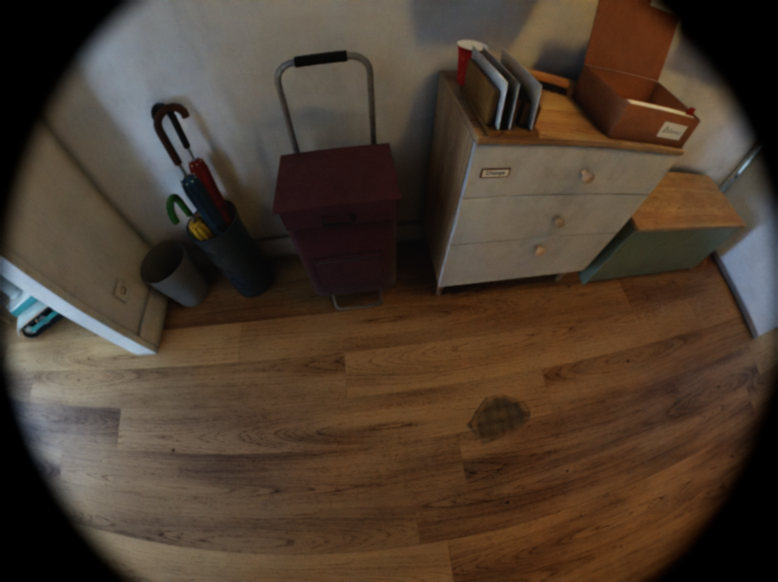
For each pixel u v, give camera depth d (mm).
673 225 1002
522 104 579
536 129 610
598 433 1057
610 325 1286
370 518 942
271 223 1291
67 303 759
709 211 1060
